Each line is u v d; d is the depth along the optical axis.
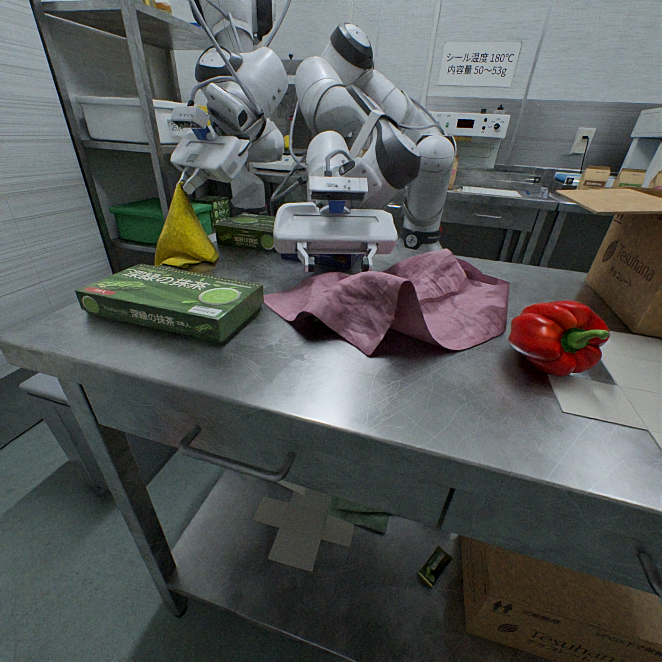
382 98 0.871
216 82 0.644
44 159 1.210
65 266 1.351
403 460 0.304
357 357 0.407
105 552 0.978
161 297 0.439
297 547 0.828
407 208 1.009
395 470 0.314
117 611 0.863
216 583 0.755
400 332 0.463
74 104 1.315
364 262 0.523
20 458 1.229
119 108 1.244
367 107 0.639
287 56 2.192
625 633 0.570
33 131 1.162
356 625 0.704
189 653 0.802
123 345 0.403
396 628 0.703
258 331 0.446
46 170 1.223
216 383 0.353
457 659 0.666
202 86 0.604
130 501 0.595
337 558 0.812
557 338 0.365
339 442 0.317
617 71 1.801
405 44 1.995
